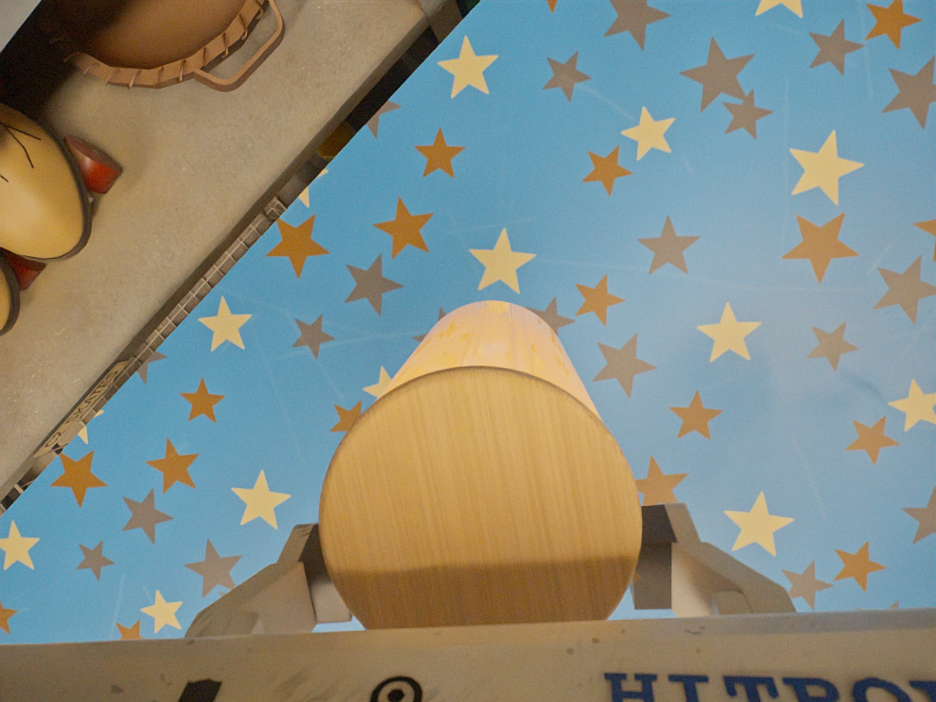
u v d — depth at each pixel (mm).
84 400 760
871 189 452
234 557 530
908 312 456
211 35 680
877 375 462
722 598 131
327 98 693
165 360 522
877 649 107
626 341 480
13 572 554
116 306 740
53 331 752
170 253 728
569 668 110
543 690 106
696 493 483
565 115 471
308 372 510
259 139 705
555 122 472
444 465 141
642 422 483
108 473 536
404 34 678
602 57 465
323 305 504
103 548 543
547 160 475
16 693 117
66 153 643
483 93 476
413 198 489
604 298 479
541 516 141
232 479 524
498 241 484
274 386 514
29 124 625
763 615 117
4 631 560
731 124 459
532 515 142
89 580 547
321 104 694
